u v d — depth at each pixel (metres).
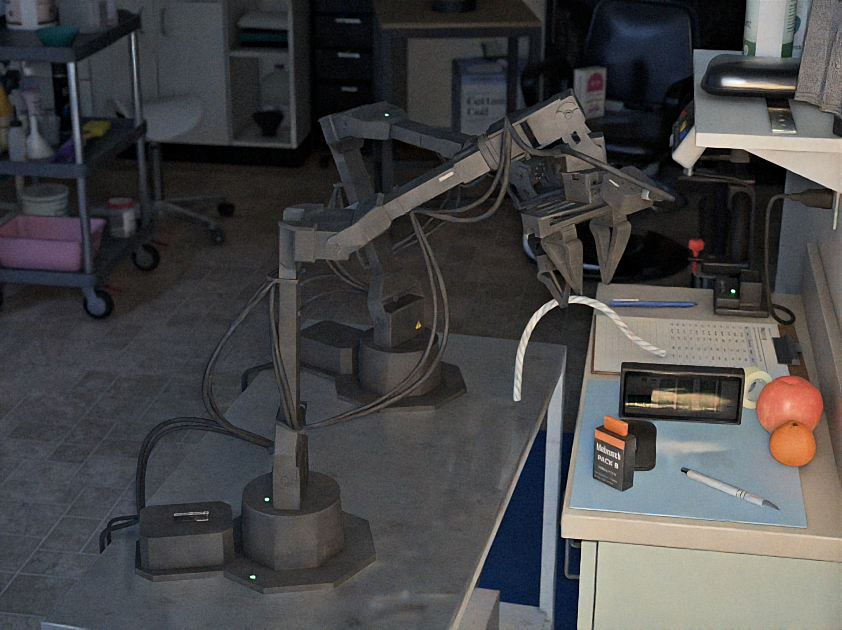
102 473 3.632
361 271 4.993
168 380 4.152
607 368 2.125
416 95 6.382
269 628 1.711
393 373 2.270
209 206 5.665
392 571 1.828
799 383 1.904
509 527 3.217
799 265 2.645
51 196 4.791
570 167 1.657
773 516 1.731
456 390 2.308
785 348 2.193
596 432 1.789
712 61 2.014
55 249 4.528
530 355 2.461
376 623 1.722
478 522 1.942
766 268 2.226
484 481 2.048
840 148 1.796
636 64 5.056
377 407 1.770
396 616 1.735
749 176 2.592
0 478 3.606
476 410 2.261
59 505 3.482
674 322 2.292
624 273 4.912
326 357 2.372
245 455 2.118
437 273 1.743
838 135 1.802
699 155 2.482
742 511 1.742
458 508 1.977
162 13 5.904
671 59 4.992
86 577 1.812
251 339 4.433
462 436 2.178
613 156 4.765
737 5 5.675
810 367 2.143
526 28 5.086
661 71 5.015
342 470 2.076
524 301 4.738
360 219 1.665
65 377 4.168
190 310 4.652
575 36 5.877
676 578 1.744
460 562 1.848
